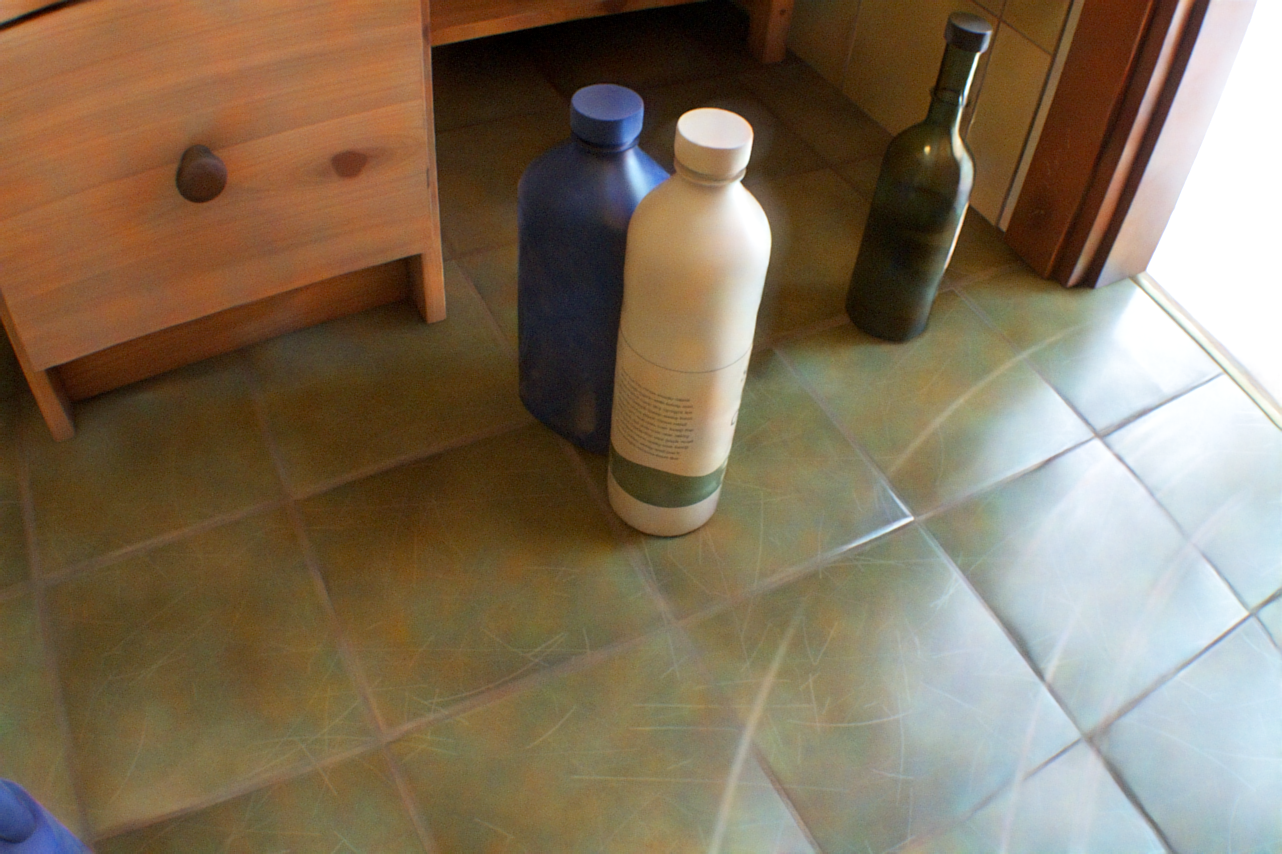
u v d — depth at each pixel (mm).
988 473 776
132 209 596
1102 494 772
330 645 630
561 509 720
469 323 836
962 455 787
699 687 637
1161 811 592
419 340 818
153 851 520
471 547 691
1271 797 597
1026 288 937
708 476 671
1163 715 641
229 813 546
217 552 666
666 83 1125
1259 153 1210
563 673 636
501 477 734
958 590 701
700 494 681
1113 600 704
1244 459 814
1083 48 802
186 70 551
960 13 684
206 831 535
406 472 728
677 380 594
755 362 834
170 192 604
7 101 495
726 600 683
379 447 742
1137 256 945
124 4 498
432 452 744
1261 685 660
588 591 677
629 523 709
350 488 714
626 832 568
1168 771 612
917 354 859
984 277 942
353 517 698
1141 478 788
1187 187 1112
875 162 1054
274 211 657
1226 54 771
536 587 675
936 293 841
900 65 1037
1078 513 757
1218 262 1012
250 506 695
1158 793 601
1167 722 637
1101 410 836
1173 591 713
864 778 602
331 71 605
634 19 1229
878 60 1066
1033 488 770
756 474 756
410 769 581
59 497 679
